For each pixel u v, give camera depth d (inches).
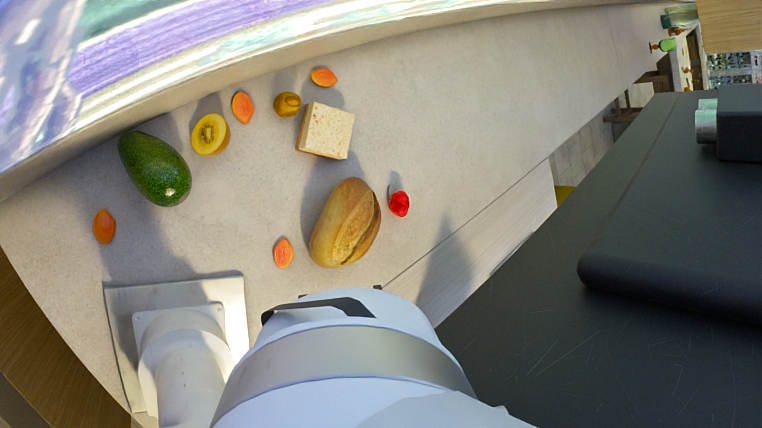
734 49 24.64
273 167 19.11
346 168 21.86
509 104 31.14
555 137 36.97
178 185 13.85
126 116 11.61
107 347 14.41
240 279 18.25
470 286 30.33
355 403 2.20
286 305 4.69
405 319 4.55
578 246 9.23
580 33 40.23
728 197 6.55
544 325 7.19
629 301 6.63
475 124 28.50
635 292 6.33
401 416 2.09
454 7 18.90
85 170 13.29
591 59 42.61
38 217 12.06
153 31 6.29
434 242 27.05
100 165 13.71
